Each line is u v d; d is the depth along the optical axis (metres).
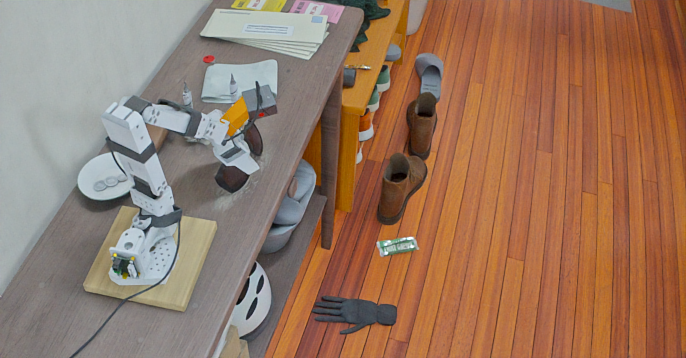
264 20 1.331
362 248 1.966
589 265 1.880
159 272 0.917
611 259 1.889
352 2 1.840
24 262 0.980
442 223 2.011
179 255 0.953
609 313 1.770
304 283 1.897
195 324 0.897
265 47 1.288
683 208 2.001
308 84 1.211
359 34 1.821
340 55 1.265
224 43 1.310
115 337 0.890
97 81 1.100
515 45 2.593
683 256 1.878
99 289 0.923
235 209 1.025
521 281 1.861
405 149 2.223
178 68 1.264
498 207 2.041
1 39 0.833
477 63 2.518
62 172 1.068
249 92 0.937
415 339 1.762
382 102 2.383
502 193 2.077
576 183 2.092
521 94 2.389
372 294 1.861
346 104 1.687
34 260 0.981
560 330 1.748
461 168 2.155
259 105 0.912
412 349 1.743
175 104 0.859
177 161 1.099
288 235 1.647
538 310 1.794
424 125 2.067
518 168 2.149
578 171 2.126
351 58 1.812
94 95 1.103
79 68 1.036
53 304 0.928
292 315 1.831
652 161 2.144
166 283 0.923
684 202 2.017
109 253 0.961
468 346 1.737
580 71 2.475
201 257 0.949
